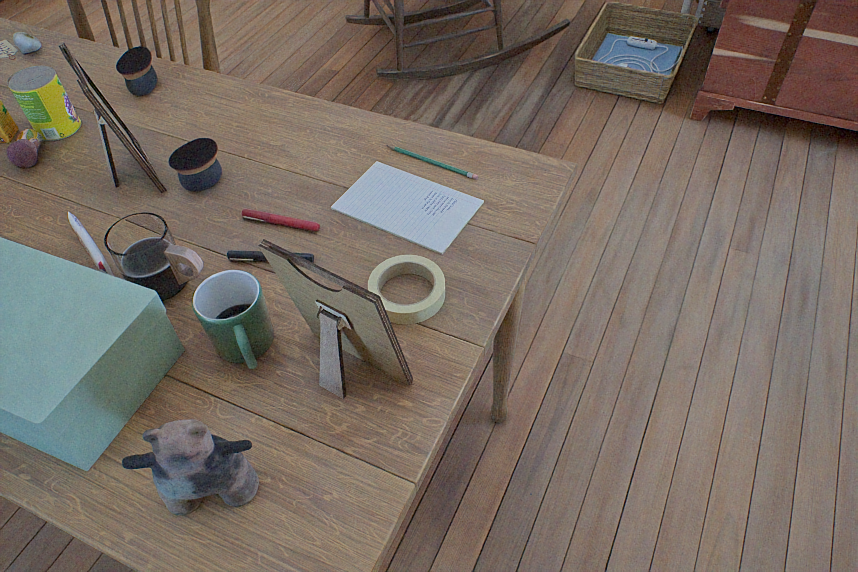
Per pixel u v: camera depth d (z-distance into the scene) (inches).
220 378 32.85
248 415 31.41
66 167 44.35
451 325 34.44
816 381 65.24
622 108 96.06
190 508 28.16
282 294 36.29
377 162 43.18
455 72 103.07
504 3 118.02
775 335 69.00
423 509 58.32
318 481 29.11
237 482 27.44
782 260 75.69
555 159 42.94
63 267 31.97
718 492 58.32
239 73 106.24
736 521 56.61
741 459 60.24
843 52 79.67
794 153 87.96
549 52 106.77
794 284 73.36
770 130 91.35
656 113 94.95
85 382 28.03
